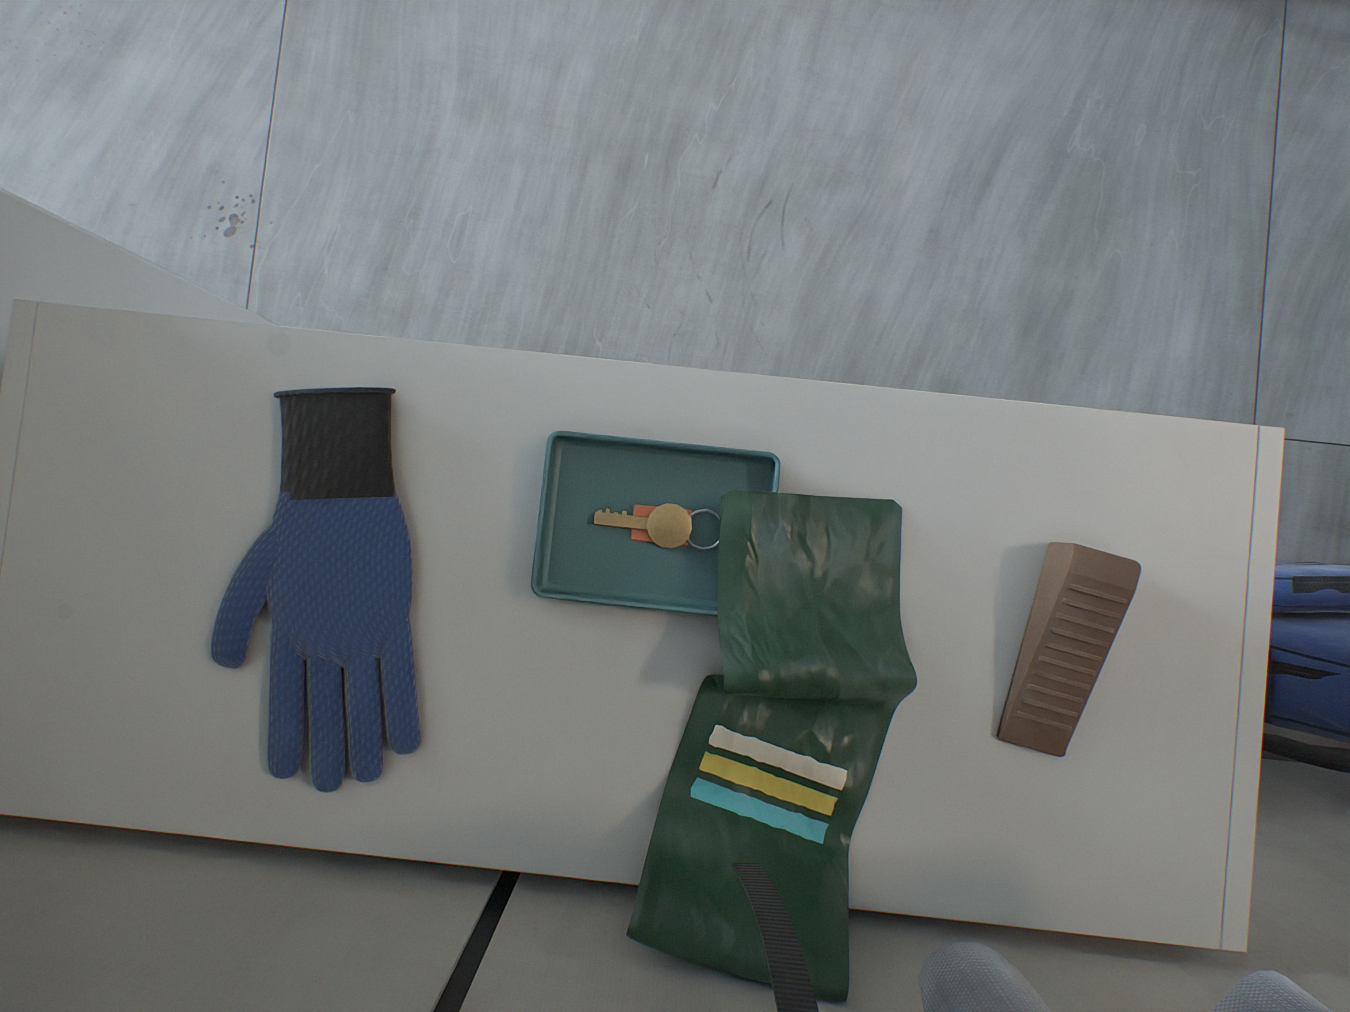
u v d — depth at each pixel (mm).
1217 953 446
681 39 1063
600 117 1060
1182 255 1045
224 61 1068
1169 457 435
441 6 1068
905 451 437
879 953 408
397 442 440
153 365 443
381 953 362
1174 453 436
